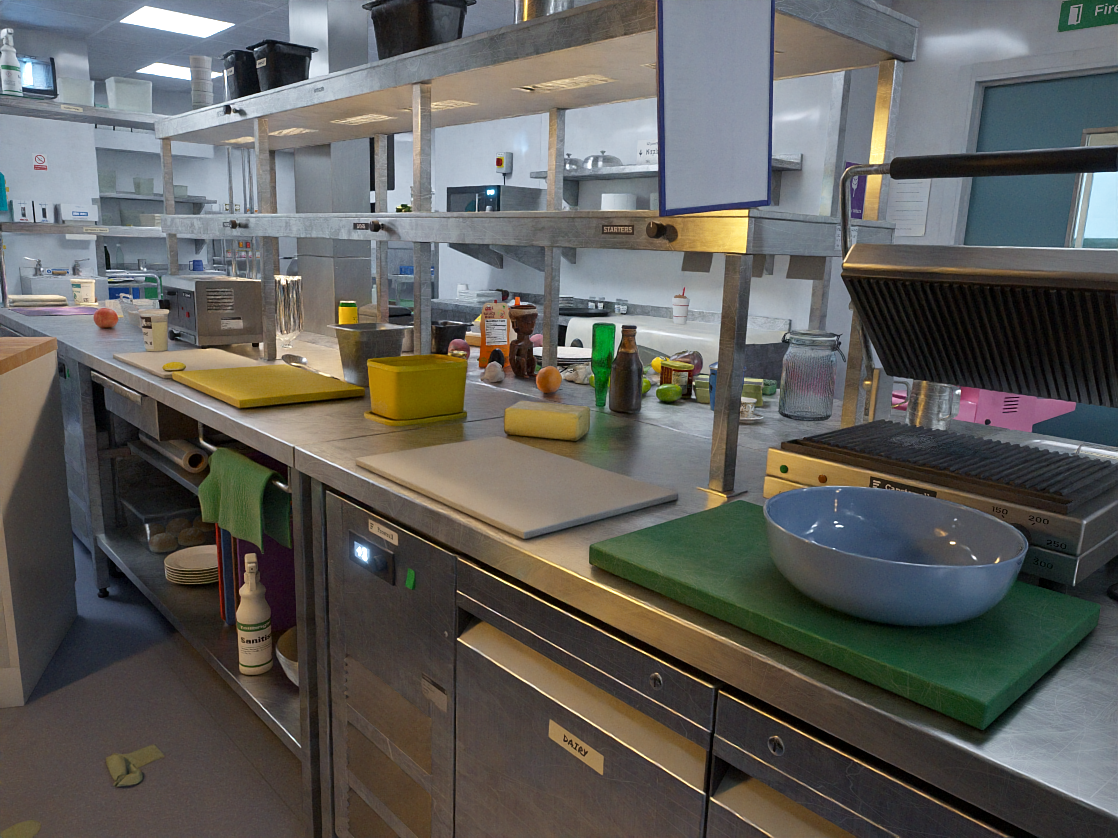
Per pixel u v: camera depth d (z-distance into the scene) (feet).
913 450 3.660
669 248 4.260
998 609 2.730
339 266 10.234
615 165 14.872
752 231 3.922
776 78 5.248
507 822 3.823
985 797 2.078
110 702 7.487
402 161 32.526
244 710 7.436
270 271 8.129
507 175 17.974
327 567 4.986
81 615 9.154
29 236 19.585
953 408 5.793
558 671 3.541
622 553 3.112
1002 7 11.473
